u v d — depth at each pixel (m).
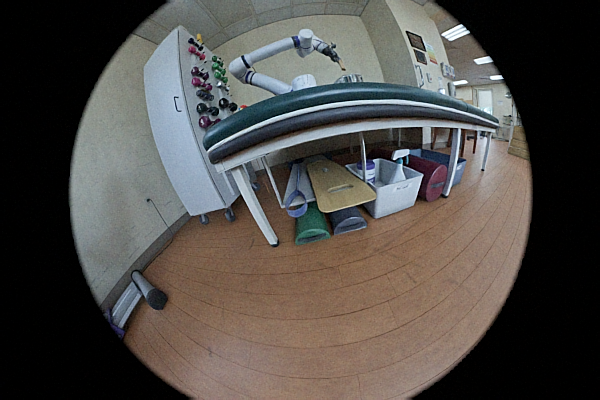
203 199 0.626
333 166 0.673
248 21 0.567
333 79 1.297
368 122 0.231
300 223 0.470
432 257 0.196
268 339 0.152
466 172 0.383
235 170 0.314
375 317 0.151
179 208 0.944
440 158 0.492
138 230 0.411
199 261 0.436
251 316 0.212
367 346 0.098
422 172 0.368
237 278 0.342
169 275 0.331
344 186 0.425
